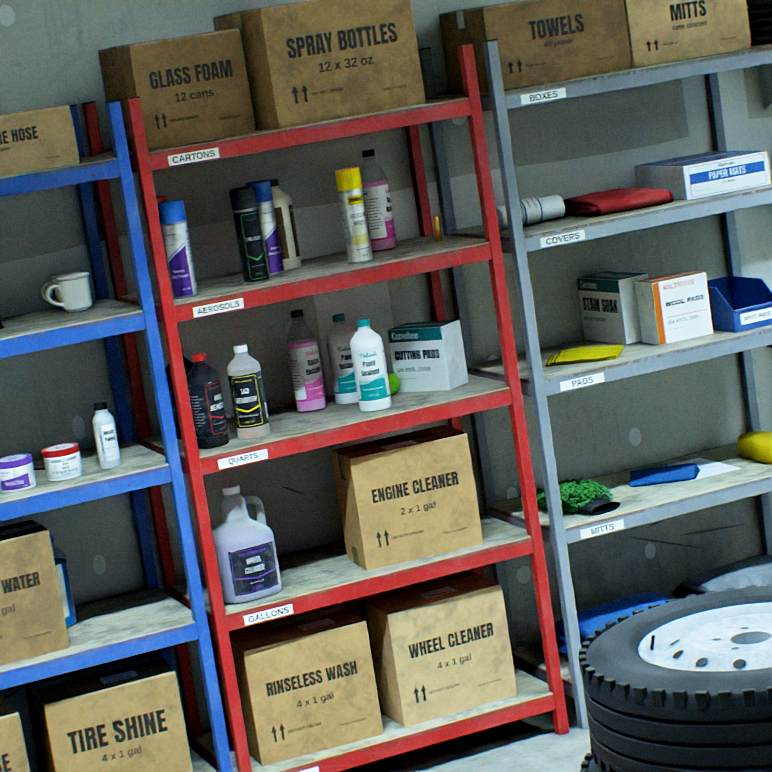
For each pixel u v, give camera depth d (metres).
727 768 3.832
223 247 5.680
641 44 5.670
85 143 5.512
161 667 5.353
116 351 5.564
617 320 5.928
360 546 5.512
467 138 5.917
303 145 5.737
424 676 5.580
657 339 5.820
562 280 6.071
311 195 5.760
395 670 5.549
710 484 5.859
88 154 5.518
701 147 6.199
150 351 5.154
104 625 5.367
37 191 5.477
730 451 6.227
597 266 6.109
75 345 5.554
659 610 4.321
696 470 6.020
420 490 5.520
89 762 5.254
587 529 5.658
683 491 5.827
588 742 5.601
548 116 6.004
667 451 6.255
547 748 5.604
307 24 5.274
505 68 5.500
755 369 6.342
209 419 5.305
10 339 5.026
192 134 5.247
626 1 5.643
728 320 5.841
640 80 5.588
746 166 5.795
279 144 5.230
